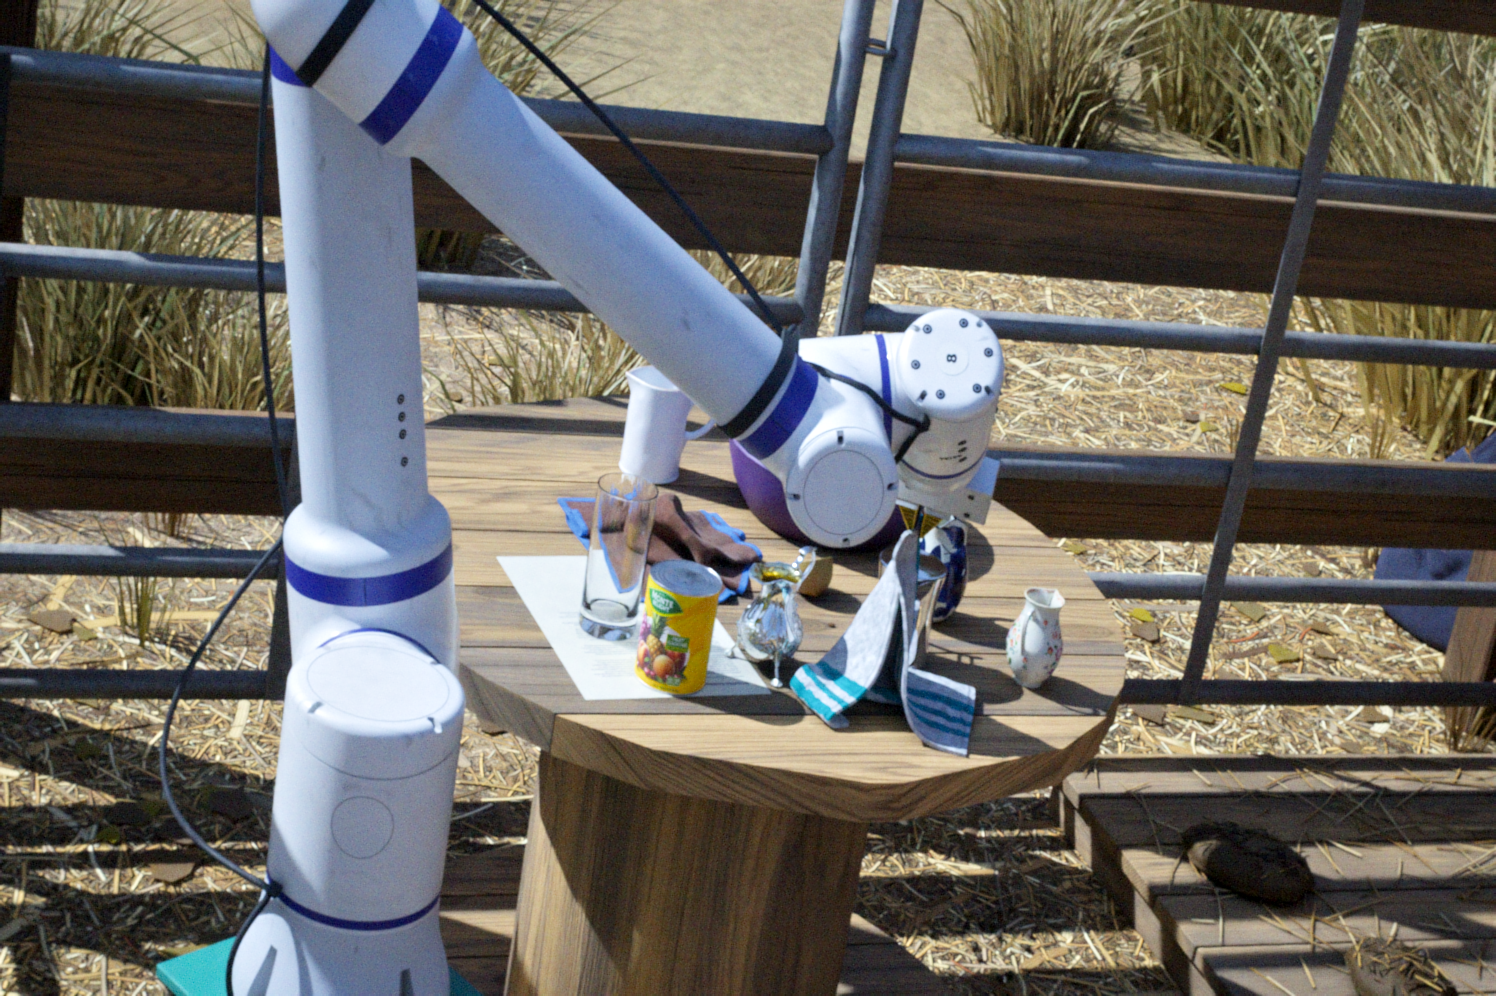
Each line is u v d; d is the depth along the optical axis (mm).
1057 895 3833
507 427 3236
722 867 2932
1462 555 4801
